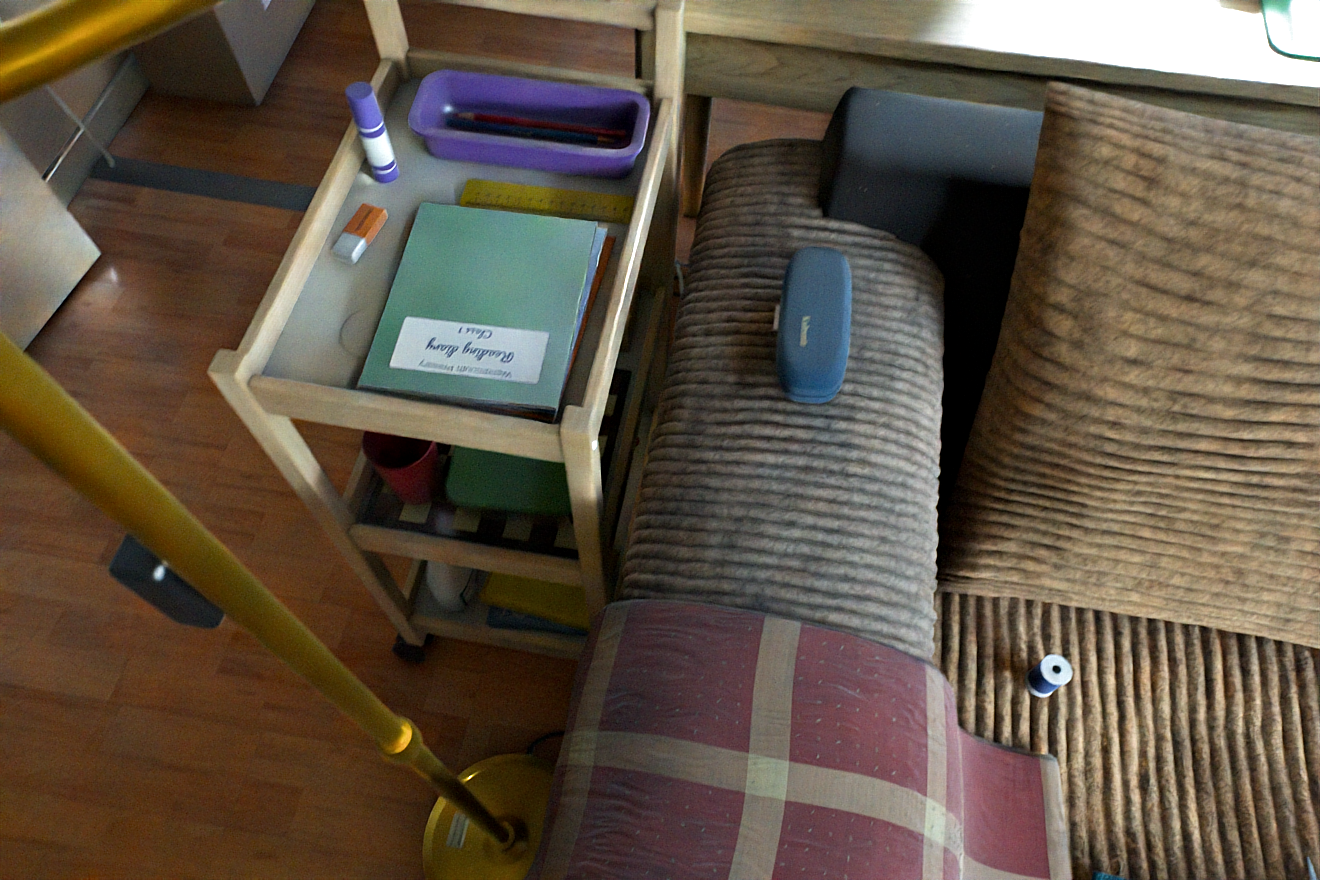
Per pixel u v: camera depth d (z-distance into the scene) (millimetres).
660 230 1047
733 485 750
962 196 856
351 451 1514
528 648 1214
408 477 926
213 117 1896
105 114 1823
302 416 741
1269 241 714
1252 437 752
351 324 778
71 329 1625
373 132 810
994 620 918
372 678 1328
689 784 615
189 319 1641
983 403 879
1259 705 890
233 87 1880
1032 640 911
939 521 969
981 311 937
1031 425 817
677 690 650
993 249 884
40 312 1600
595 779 635
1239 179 718
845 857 599
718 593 703
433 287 785
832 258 812
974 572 883
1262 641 916
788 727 633
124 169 1806
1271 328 724
